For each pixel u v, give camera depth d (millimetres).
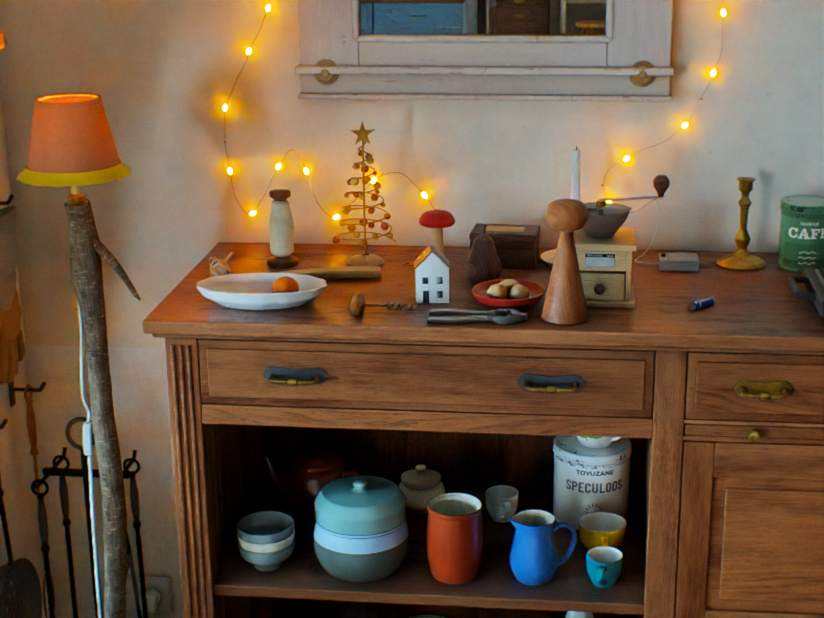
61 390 2964
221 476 2673
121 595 2588
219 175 2786
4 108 2796
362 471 2897
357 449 2884
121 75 2749
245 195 2792
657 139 2667
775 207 2679
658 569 2390
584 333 2253
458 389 2331
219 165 2780
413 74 2652
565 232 2261
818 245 2545
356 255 2650
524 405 2326
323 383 2355
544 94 2636
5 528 2729
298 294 2358
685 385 2289
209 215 2813
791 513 2335
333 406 2370
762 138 2644
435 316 2295
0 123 2784
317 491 2718
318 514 2508
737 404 2284
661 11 2564
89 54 2744
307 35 2651
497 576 2530
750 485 2333
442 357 2318
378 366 2335
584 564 2569
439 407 2349
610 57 2599
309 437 2889
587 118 2670
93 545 2598
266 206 2794
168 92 2748
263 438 2890
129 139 2786
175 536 3036
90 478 2558
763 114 2630
